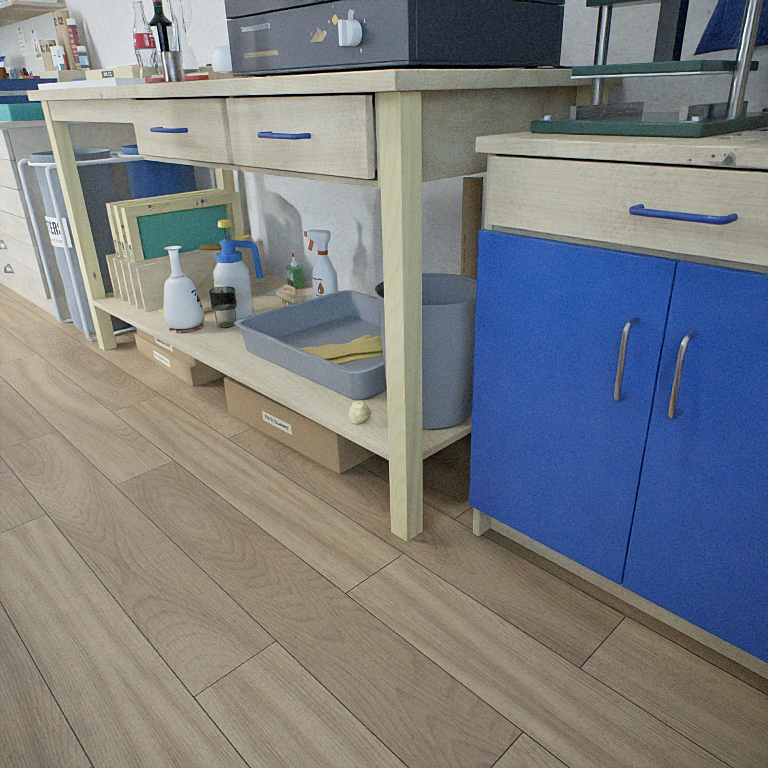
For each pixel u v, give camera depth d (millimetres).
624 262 901
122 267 2190
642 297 898
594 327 968
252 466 1627
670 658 1051
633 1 1006
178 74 1447
